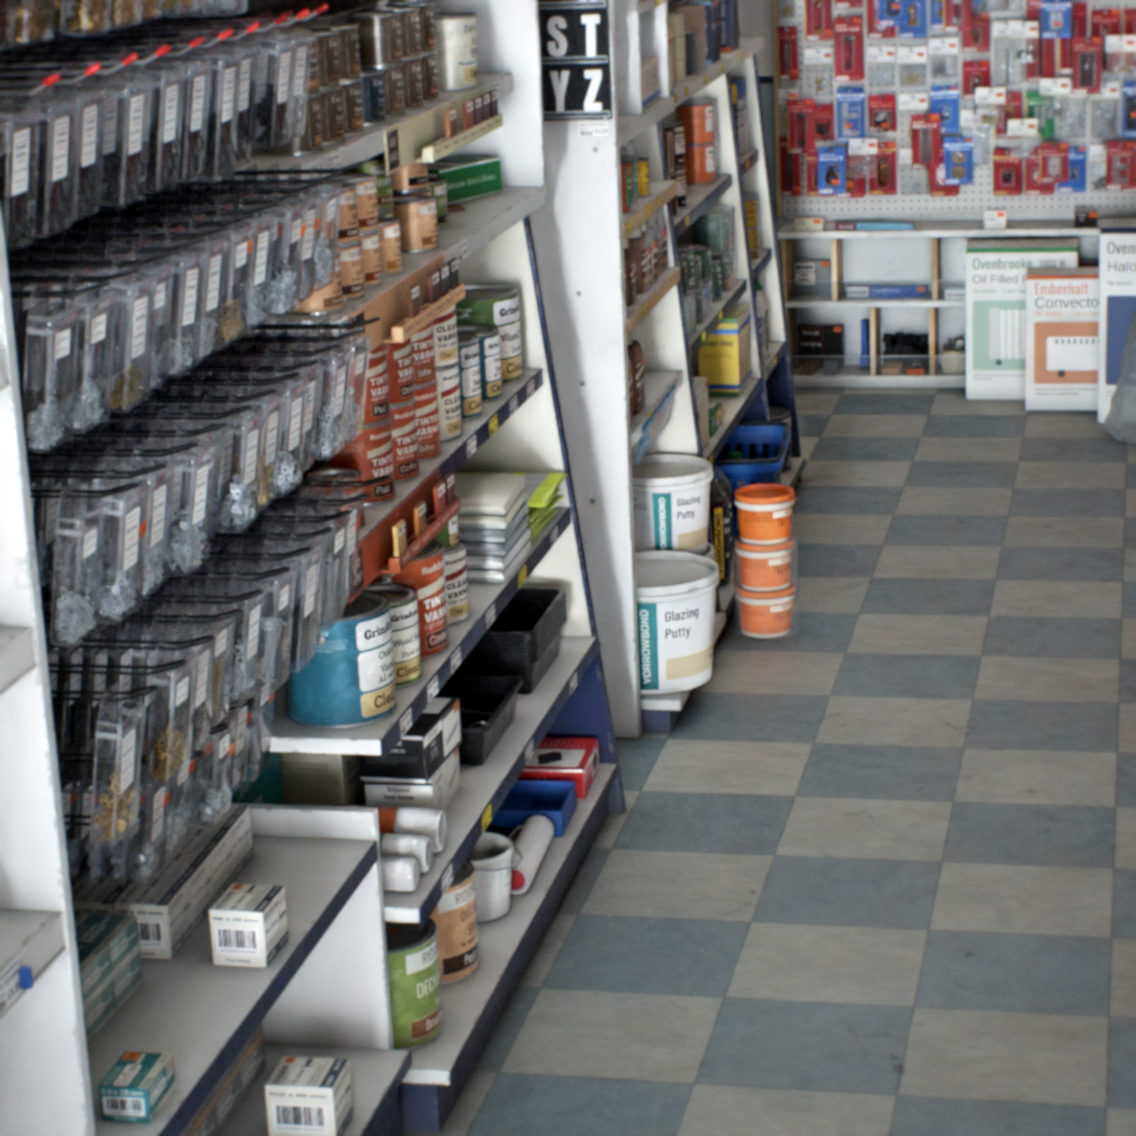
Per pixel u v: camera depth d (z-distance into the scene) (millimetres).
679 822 4957
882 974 4274
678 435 5911
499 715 4322
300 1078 3512
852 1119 3806
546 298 5203
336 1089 3502
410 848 3832
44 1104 2736
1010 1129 3757
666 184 5694
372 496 3880
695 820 4963
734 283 6724
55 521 2815
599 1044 4075
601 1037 4098
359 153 3761
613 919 4534
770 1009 4167
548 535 4688
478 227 4258
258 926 3275
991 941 4378
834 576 6494
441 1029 3912
